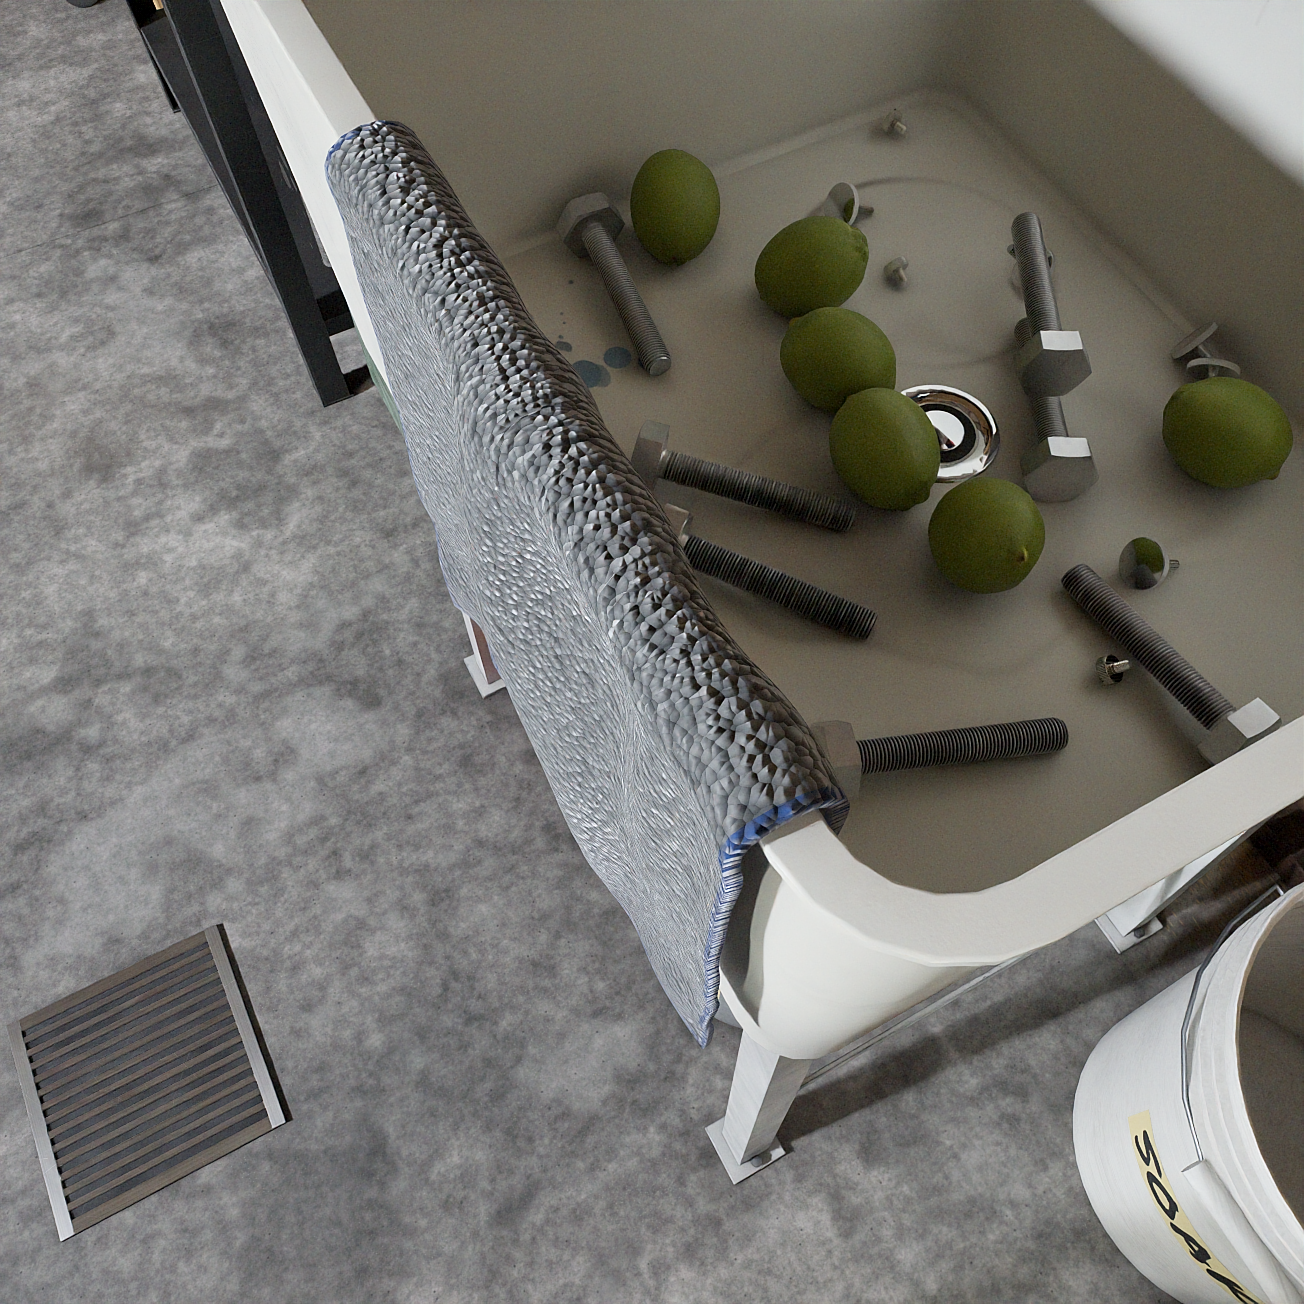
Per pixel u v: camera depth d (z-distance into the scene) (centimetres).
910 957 22.2
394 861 112.0
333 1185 98.4
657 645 24.7
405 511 131.8
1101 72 71.6
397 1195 98.0
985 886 56.0
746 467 68.1
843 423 63.0
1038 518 59.2
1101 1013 105.0
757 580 61.8
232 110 104.2
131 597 126.4
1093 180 75.6
